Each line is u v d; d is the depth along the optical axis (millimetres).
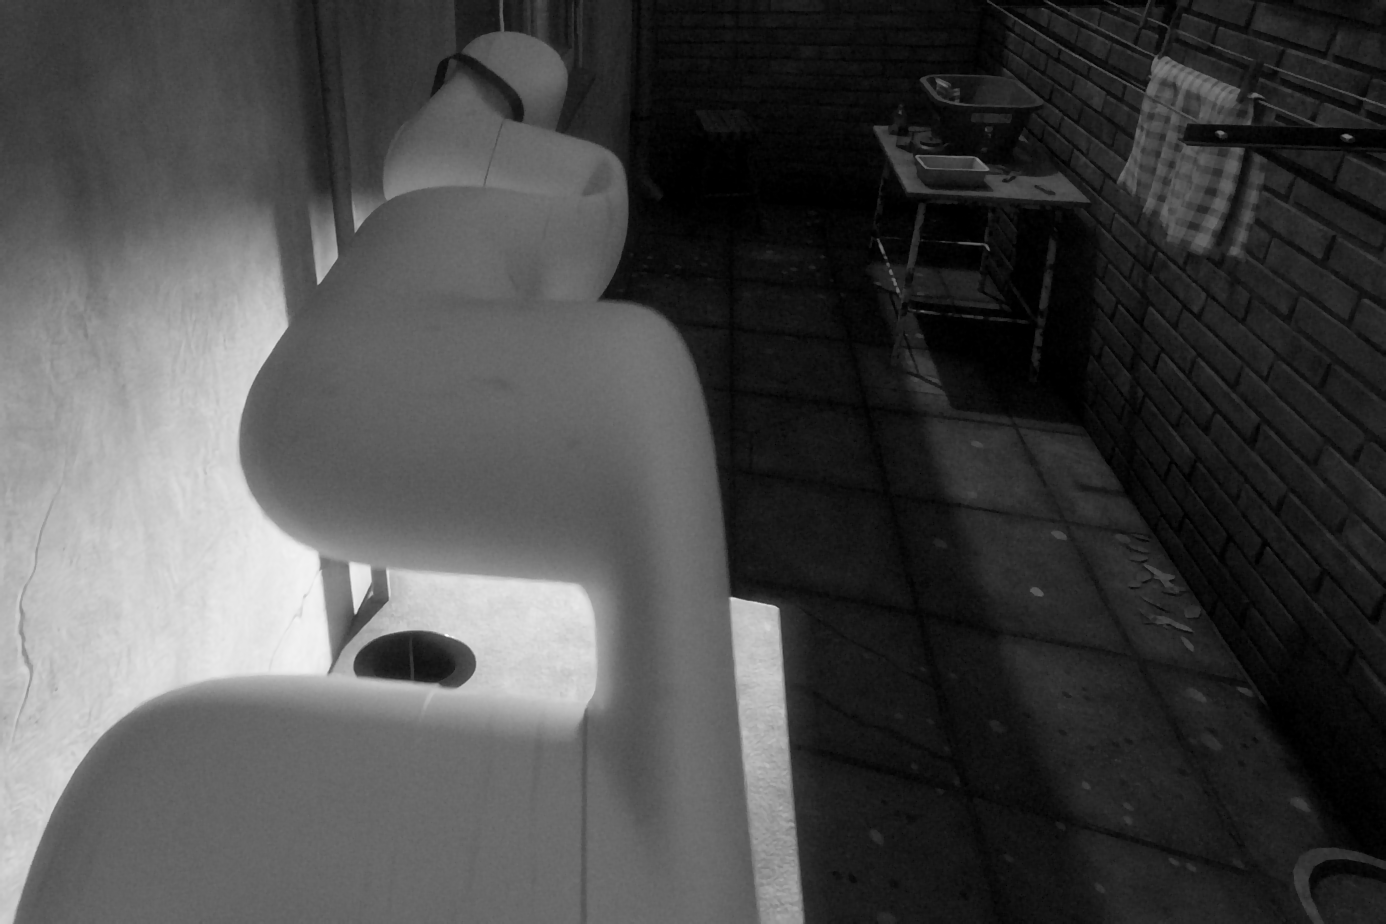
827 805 1571
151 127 580
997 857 1488
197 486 657
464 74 537
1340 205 1581
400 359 246
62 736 528
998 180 2665
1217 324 1911
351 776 203
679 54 4104
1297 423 1660
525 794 197
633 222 4080
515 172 483
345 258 325
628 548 216
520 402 233
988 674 1797
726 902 179
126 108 554
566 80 552
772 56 3968
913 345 2960
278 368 258
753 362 2921
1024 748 1655
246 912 188
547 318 253
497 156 486
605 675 217
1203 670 1795
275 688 231
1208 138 1234
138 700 600
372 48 946
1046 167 2746
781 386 2782
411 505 235
